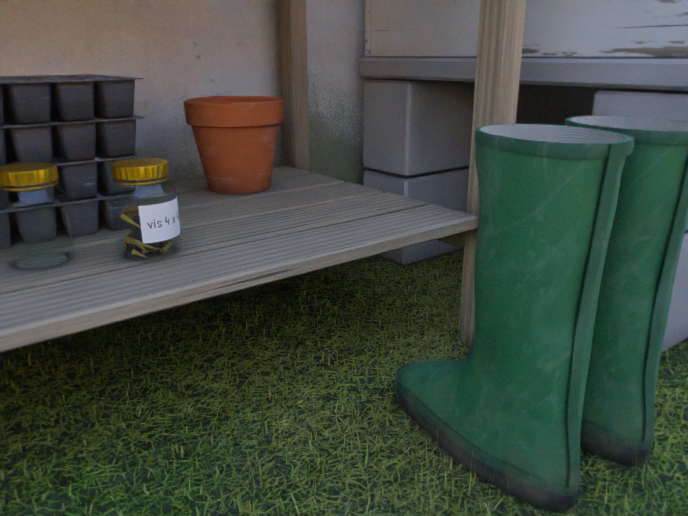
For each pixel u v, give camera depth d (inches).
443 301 44.86
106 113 31.10
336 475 26.51
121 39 41.44
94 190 31.29
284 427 29.91
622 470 26.75
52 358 36.84
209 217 34.96
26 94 28.26
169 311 43.41
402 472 26.67
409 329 40.37
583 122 27.13
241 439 29.01
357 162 56.97
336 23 51.57
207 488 25.77
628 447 26.57
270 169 41.48
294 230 32.51
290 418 30.44
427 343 38.42
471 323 37.37
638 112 33.28
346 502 24.92
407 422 30.26
